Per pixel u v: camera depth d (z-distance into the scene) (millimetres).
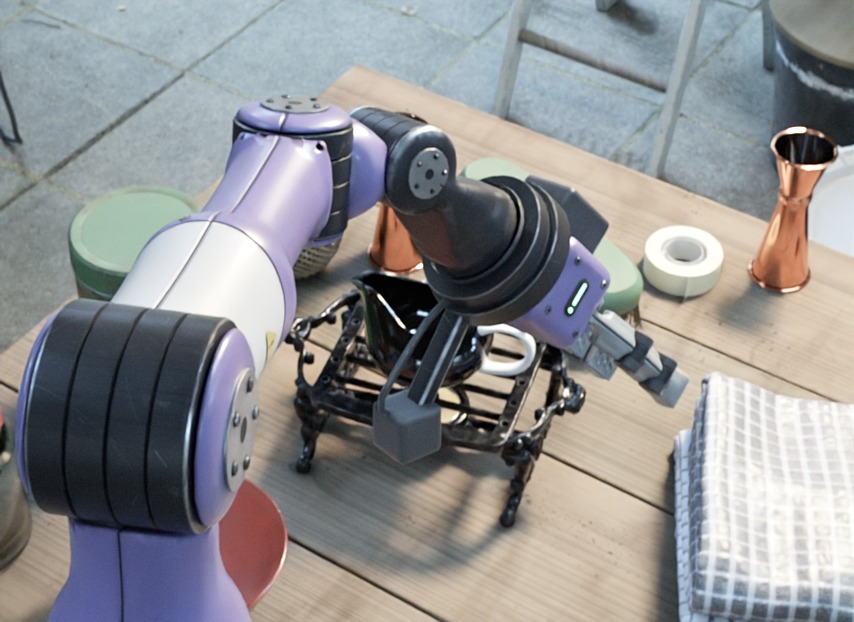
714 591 927
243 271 543
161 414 469
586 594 1004
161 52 2862
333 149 658
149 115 2725
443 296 754
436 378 762
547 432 1084
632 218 1267
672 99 2531
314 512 1051
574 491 1065
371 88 1391
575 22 2935
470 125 1354
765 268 1204
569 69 2829
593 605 998
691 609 934
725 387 1025
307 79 2804
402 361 752
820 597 922
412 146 684
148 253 552
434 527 1042
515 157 1323
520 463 1016
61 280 2426
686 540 1000
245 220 568
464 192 709
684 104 2757
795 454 1005
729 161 2643
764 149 2667
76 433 472
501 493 1063
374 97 1382
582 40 2894
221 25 2924
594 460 1084
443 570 1017
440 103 1376
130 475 473
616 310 1134
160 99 2758
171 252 543
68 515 496
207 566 518
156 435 469
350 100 1378
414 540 1034
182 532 493
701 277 1193
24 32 2905
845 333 1175
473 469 1078
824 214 2166
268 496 975
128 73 2815
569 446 1093
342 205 672
